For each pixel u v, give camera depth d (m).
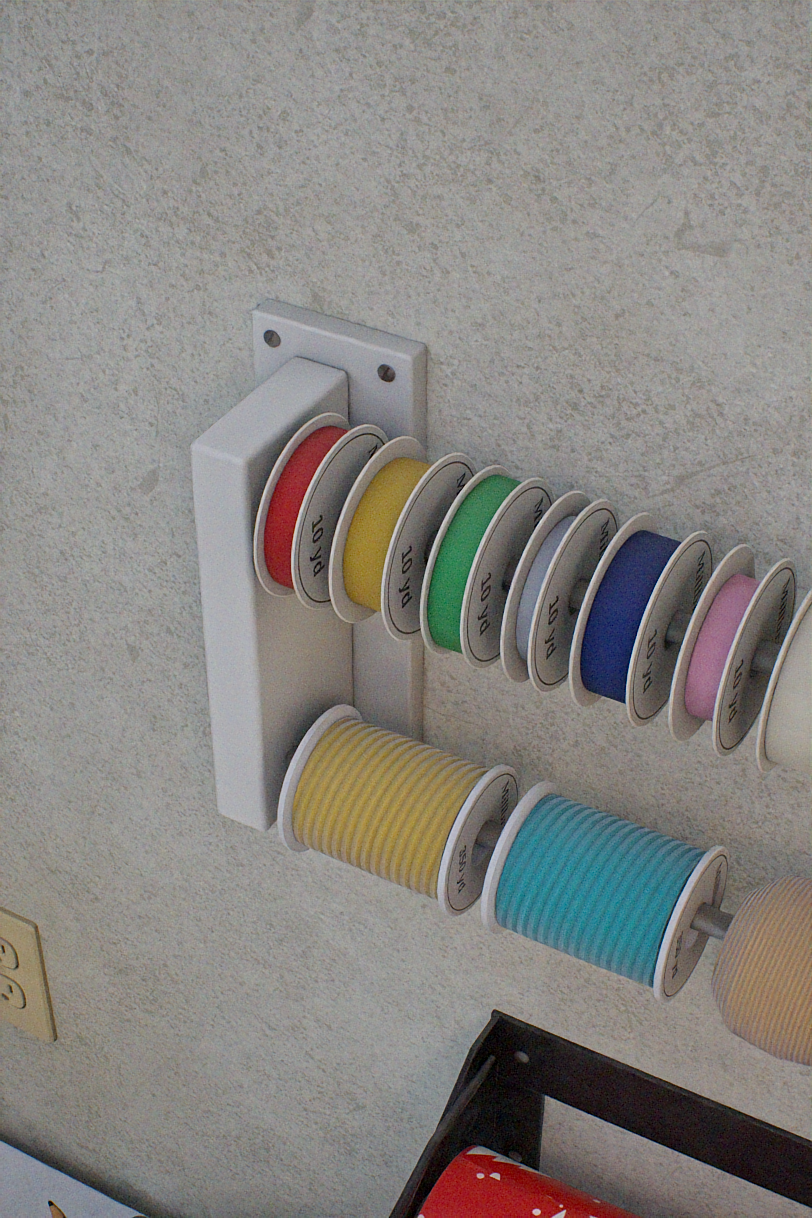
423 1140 1.212
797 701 0.744
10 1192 1.413
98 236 0.936
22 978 1.333
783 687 0.745
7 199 0.952
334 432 0.844
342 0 0.798
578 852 0.878
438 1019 1.136
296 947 1.166
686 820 0.953
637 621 0.769
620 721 0.939
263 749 0.929
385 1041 1.174
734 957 0.844
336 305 0.887
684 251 0.784
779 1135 1.039
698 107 0.746
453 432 0.894
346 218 0.858
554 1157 1.155
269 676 0.910
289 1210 1.339
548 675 0.813
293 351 0.895
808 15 0.704
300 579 0.835
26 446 1.043
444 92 0.798
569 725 0.957
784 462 0.815
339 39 0.809
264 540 0.835
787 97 0.726
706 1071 1.046
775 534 0.837
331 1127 1.254
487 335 0.855
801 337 0.779
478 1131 1.135
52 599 1.101
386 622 0.821
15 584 1.111
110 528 1.045
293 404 0.863
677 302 0.799
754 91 0.731
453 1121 1.062
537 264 0.822
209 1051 1.276
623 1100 1.087
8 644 1.144
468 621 0.800
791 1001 0.829
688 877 0.866
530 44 0.767
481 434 0.887
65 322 0.978
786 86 0.724
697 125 0.751
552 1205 1.049
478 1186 1.057
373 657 0.978
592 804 0.979
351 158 0.839
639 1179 1.127
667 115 0.755
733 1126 1.053
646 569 0.776
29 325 0.992
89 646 1.108
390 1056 1.180
